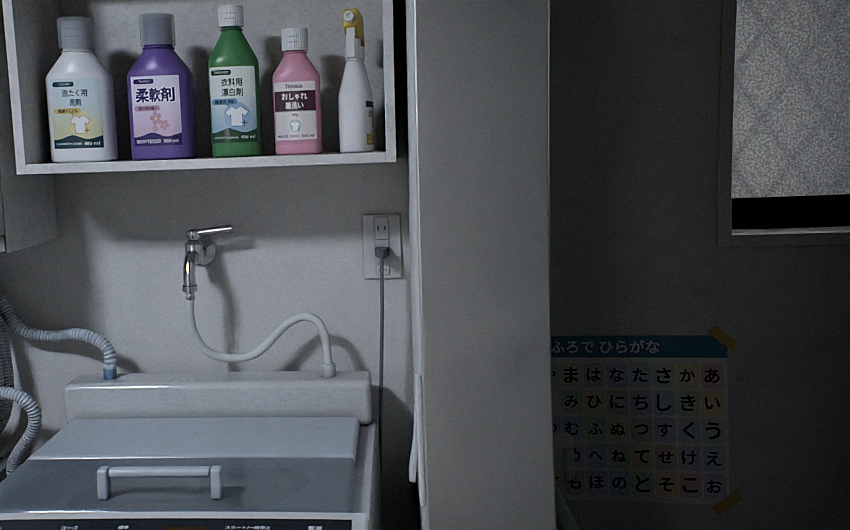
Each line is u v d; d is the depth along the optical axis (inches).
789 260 61.71
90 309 67.72
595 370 63.77
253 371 66.74
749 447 63.18
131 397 62.84
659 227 62.41
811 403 62.45
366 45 63.01
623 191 62.44
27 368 68.73
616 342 63.42
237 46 58.71
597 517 64.82
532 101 30.35
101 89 59.58
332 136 63.89
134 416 62.95
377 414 65.97
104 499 48.02
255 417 61.06
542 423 31.36
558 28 61.90
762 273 61.97
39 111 60.71
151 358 67.55
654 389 63.44
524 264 30.90
